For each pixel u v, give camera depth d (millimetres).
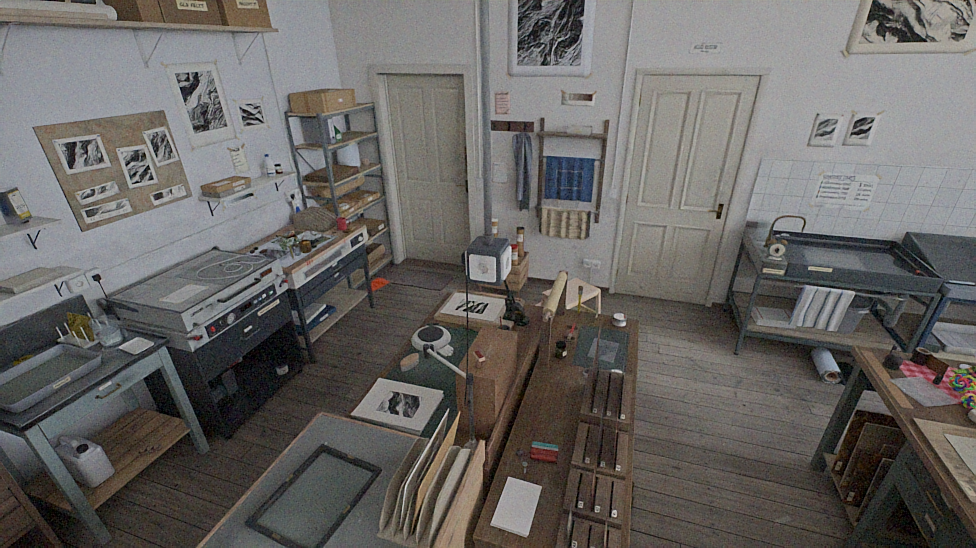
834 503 2544
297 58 4034
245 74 3535
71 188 2526
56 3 2137
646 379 3509
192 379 2768
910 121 3355
